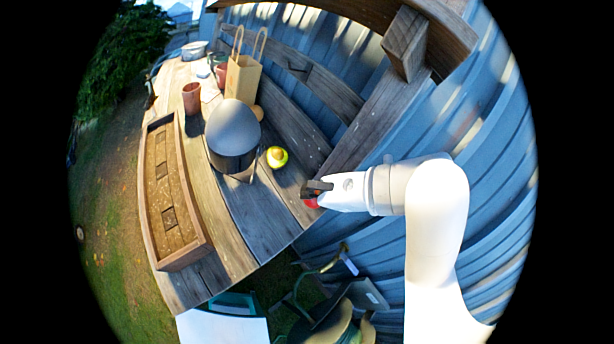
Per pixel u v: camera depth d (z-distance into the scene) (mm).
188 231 199
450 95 158
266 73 636
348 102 311
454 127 178
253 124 271
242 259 288
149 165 199
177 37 3750
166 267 130
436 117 216
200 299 180
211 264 245
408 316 62
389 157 201
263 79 512
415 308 63
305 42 385
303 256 976
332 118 475
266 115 579
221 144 238
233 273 259
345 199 210
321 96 360
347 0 107
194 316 205
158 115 345
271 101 523
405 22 50
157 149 230
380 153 388
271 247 335
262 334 274
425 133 256
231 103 245
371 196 199
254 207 373
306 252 943
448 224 52
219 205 332
